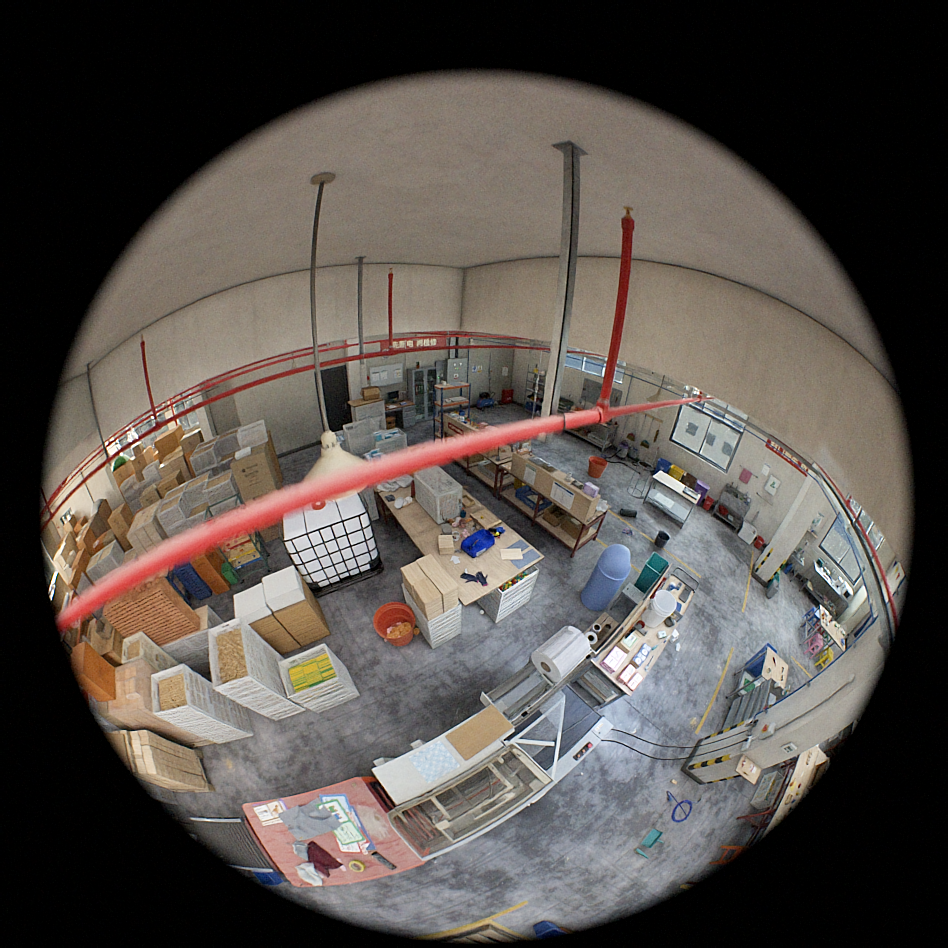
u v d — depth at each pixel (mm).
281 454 6734
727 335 791
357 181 370
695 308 863
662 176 190
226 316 1095
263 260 796
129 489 3235
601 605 3490
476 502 4242
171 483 3118
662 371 1206
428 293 2044
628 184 303
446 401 6235
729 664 2514
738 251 334
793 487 3541
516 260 1597
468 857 999
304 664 2194
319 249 965
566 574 4134
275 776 1324
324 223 637
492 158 317
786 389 623
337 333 1806
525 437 626
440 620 2833
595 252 1071
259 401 5532
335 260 1284
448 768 1063
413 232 996
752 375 769
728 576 3956
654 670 2739
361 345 1796
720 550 4570
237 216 259
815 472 1839
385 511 4818
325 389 6671
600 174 301
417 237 1091
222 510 3402
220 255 460
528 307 1746
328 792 983
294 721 1990
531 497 5299
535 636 3282
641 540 4806
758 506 4591
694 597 3650
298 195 329
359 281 1464
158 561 220
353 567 3601
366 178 365
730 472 5133
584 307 1406
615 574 3088
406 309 2032
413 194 546
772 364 641
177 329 821
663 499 5584
